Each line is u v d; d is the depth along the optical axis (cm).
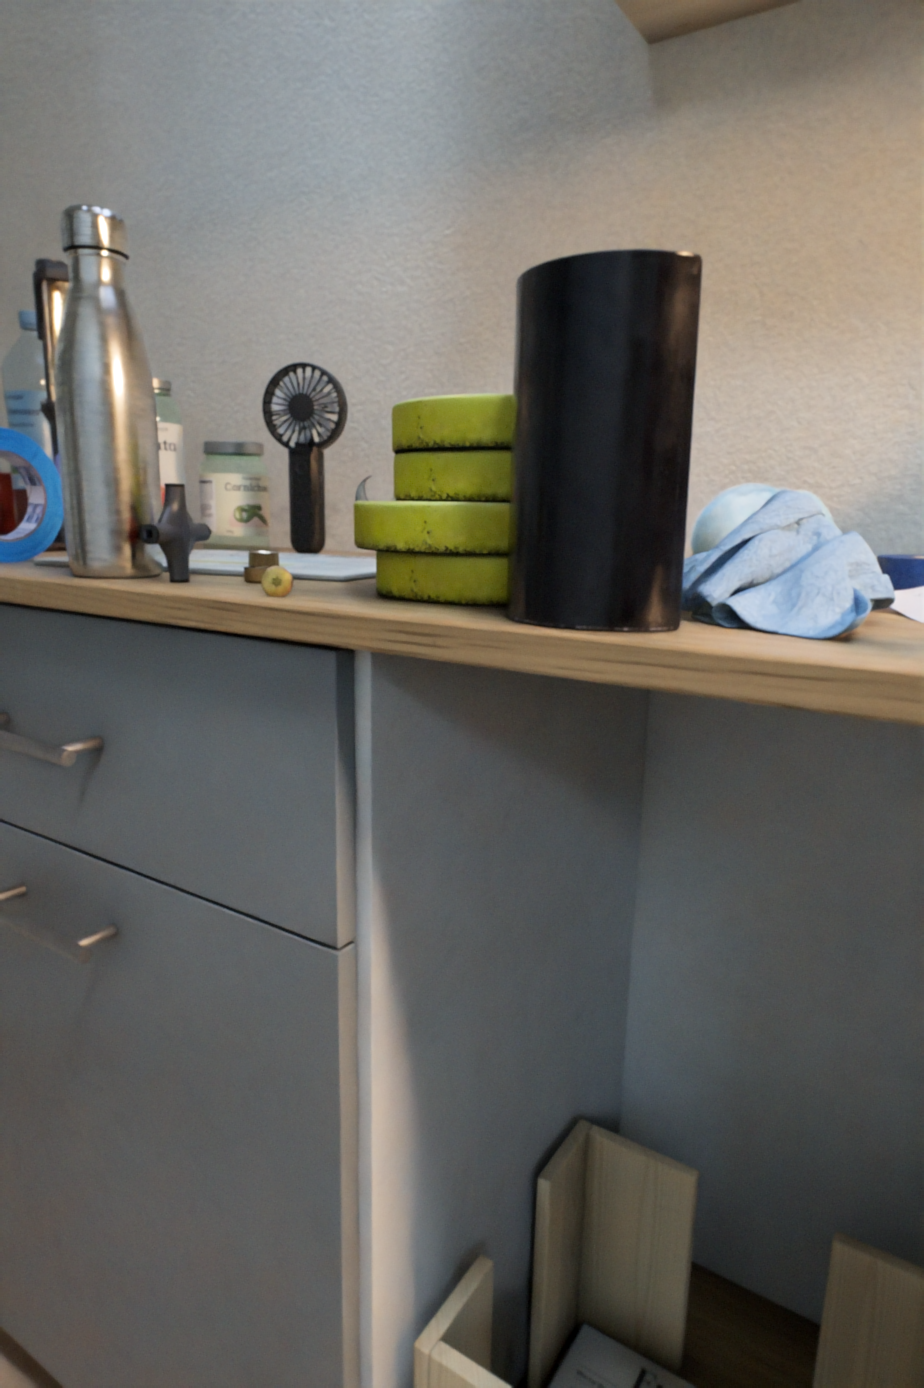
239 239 114.2
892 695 32.5
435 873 60.1
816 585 42.4
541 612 41.5
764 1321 94.2
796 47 75.2
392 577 52.9
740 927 91.2
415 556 51.0
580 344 37.6
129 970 67.1
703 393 84.6
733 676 35.7
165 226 121.3
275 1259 63.0
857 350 76.6
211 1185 65.9
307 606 48.6
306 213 107.4
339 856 52.3
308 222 107.5
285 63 105.2
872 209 74.2
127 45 119.3
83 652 63.1
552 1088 84.0
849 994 86.1
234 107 110.8
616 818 88.8
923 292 73.2
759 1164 94.7
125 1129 71.6
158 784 60.9
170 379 126.1
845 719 81.8
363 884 54.2
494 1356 80.7
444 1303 66.2
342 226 104.8
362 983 55.8
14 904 75.4
